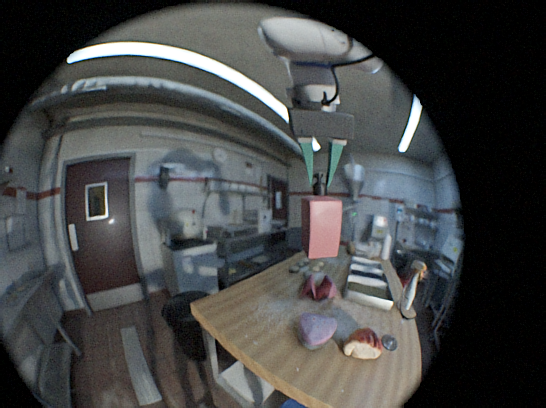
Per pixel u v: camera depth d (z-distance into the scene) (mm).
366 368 130
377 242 1037
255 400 431
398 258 949
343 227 2765
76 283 1153
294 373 215
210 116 1770
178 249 1508
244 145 2441
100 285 1437
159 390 640
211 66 643
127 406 394
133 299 1771
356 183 1685
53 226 907
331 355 228
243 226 2176
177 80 846
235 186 2372
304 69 65
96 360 693
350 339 221
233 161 2491
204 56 516
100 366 652
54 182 793
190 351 925
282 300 523
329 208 229
